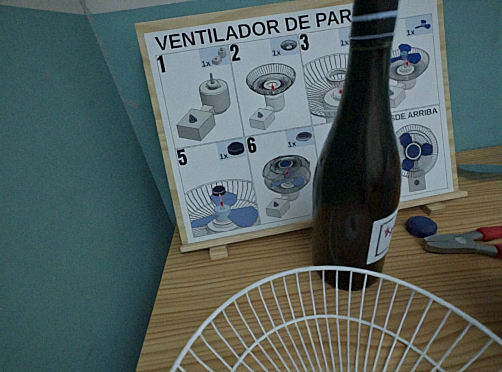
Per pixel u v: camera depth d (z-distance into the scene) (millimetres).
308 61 342
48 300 219
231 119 341
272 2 350
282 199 357
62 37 287
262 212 357
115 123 374
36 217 219
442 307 256
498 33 398
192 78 332
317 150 355
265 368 226
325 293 284
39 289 212
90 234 284
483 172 438
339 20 340
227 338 256
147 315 385
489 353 220
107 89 365
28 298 202
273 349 242
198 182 346
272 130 347
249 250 353
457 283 275
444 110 364
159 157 466
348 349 231
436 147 368
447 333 236
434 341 232
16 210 202
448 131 368
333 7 338
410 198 373
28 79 233
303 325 258
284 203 358
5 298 185
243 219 356
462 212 364
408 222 345
